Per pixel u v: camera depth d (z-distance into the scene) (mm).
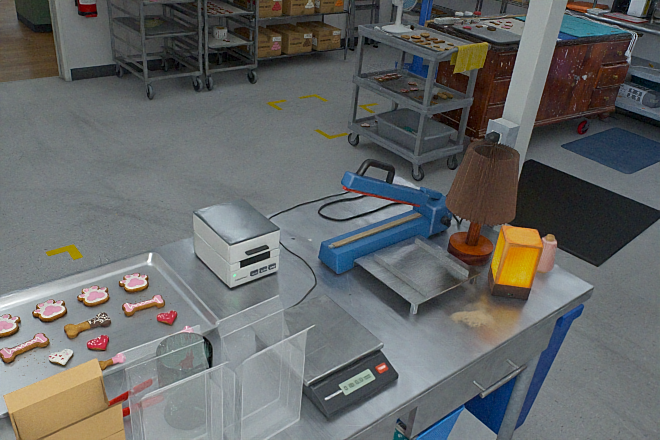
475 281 1543
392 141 4243
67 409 869
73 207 3427
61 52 5078
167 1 4717
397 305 1444
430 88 3754
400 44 3837
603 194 4134
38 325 1274
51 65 5529
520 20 4769
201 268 1504
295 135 4610
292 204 3677
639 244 3623
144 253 1495
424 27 4222
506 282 1486
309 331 1258
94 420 825
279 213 1770
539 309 1479
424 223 1683
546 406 2427
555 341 2058
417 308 1418
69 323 1288
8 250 3020
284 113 4991
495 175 1478
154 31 4976
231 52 5760
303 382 1144
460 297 1494
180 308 1361
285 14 6299
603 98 4884
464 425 1970
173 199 3604
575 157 4717
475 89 4200
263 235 1432
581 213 3862
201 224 1469
